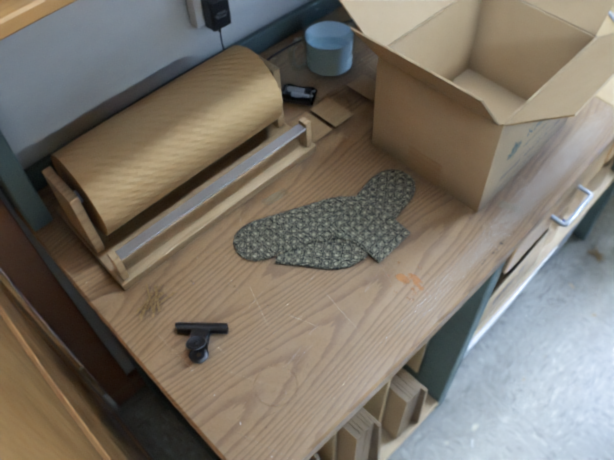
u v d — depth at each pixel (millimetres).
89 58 989
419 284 912
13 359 503
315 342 857
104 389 1597
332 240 960
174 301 903
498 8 1068
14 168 881
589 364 1755
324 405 800
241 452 763
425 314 880
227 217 999
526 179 1035
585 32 966
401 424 1486
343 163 1066
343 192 1026
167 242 951
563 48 1018
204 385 820
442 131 931
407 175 1039
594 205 1896
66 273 939
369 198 1010
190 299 905
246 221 993
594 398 1689
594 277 1942
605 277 1941
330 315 883
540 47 1053
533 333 1826
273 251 946
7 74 892
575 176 1038
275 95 991
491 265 929
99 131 879
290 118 1140
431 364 1525
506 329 1838
